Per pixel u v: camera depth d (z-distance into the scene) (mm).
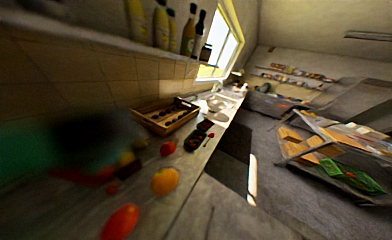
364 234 921
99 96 449
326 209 1047
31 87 294
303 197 1108
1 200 235
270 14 1435
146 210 272
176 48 639
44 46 273
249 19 1323
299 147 1481
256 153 1579
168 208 285
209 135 593
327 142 996
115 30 368
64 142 50
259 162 1425
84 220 235
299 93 2921
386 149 1059
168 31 346
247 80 3431
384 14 1010
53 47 285
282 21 1531
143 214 264
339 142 953
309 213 978
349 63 2234
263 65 3009
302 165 1317
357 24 1228
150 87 652
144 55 502
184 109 869
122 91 519
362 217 1053
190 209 293
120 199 280
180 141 525
